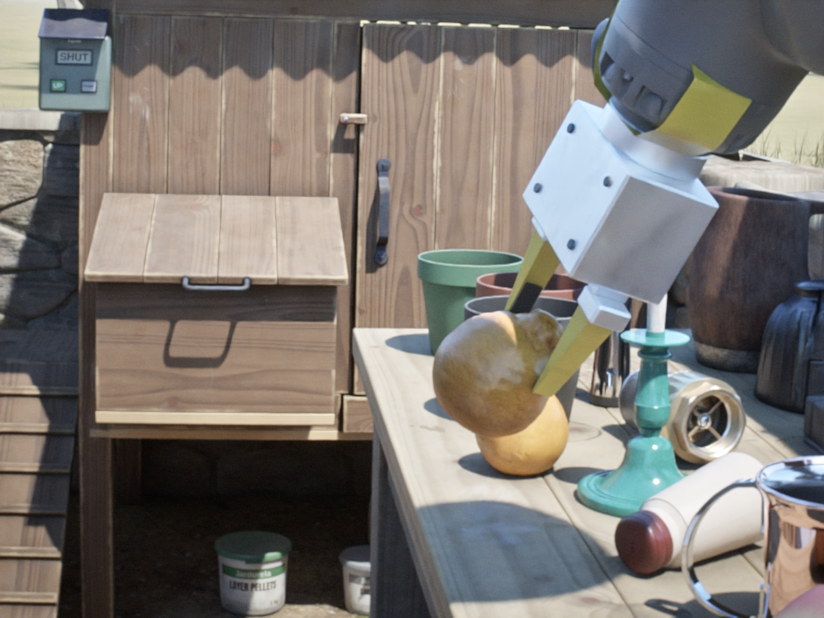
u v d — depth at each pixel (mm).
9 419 2886
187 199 2737
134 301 2468
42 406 2924
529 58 2824
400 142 2799
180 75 2753
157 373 2481
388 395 1369
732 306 1486
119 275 2424
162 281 2437
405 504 1109
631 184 779
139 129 2748
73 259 3645
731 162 3059
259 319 2500
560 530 1007
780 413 1339
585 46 2838
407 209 2808
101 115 2736
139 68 2742
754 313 1480
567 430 1135
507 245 2839
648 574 925
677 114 760
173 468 3720
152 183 2757
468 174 2820
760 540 977
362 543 3446
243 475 3740
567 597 883
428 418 1292
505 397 833
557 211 829
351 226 2815
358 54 2798
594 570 931
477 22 2826
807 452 1212
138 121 2747
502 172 2829
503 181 2831
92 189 2742
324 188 2803
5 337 3218
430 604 1226
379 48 2783
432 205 2814
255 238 2597
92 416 2765
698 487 945
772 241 1487
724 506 939
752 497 953
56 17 2675
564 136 849
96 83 2696
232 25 2761
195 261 2490
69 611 2938
